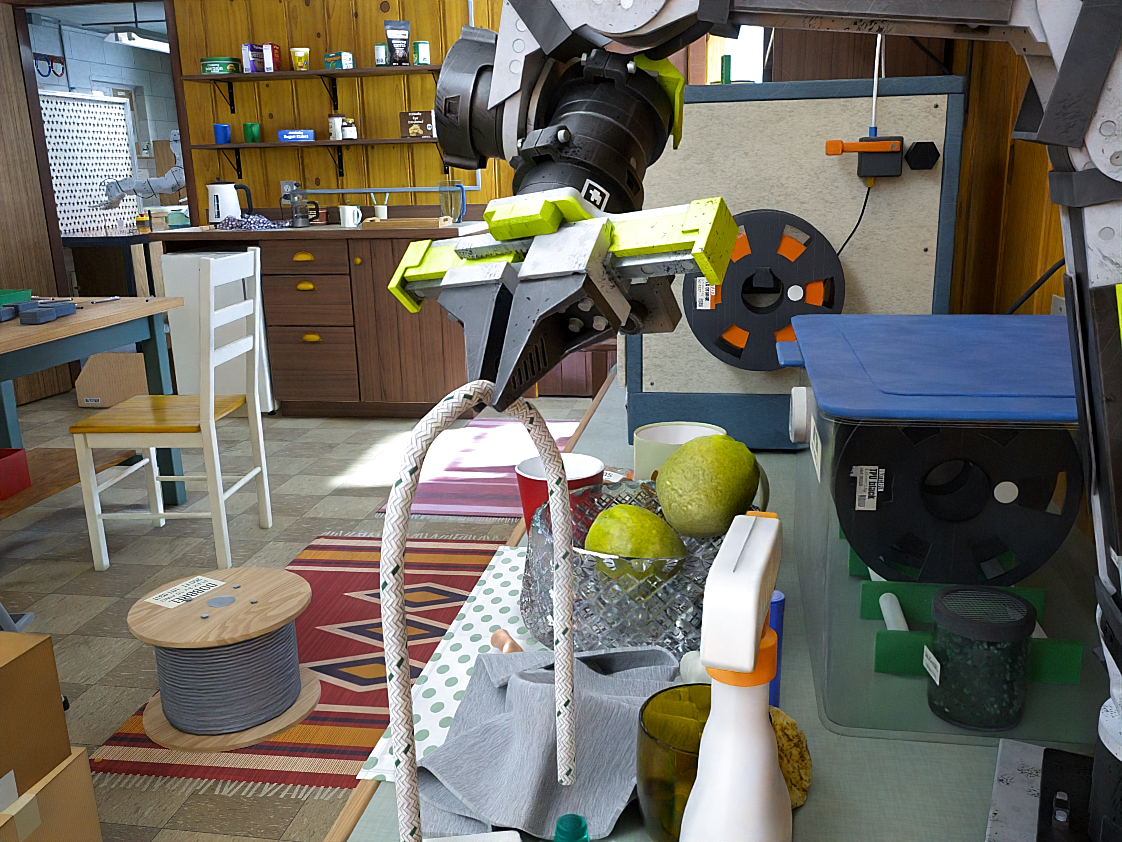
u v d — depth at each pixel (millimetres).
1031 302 1268
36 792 1476
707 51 4485
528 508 977
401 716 422
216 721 2044
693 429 1062
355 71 4565
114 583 2876
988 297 1485
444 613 2617
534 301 439
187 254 4595
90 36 7645
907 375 699
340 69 4574
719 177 1268
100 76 7774
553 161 475
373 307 4515
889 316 973
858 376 709
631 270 442
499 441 4245
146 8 6899
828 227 1261
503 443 4212
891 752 671
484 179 4809
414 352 4538
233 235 4516
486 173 4800
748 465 844
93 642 2514
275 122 4911
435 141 4588
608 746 632
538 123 519
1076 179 440
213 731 2051
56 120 6299
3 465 3003
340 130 4769
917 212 1238
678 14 469
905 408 615
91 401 5059
